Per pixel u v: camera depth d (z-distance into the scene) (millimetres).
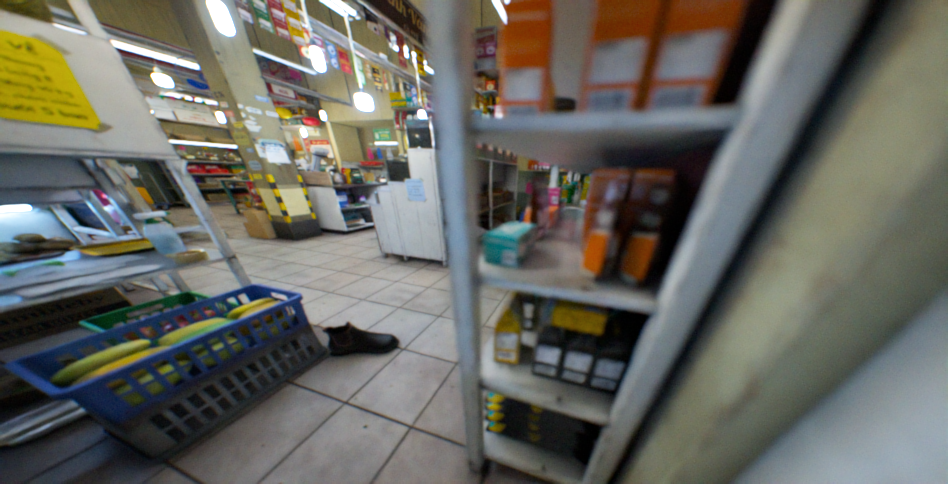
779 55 177
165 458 682
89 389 549
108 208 1204
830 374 186
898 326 159
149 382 637
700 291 270
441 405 873
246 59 2135
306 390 914
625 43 239
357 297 1588
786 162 221
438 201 1861
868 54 165
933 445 139
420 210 1949
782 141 196
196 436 734
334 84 4262
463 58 245
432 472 678
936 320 147
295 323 1017
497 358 570
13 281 716
